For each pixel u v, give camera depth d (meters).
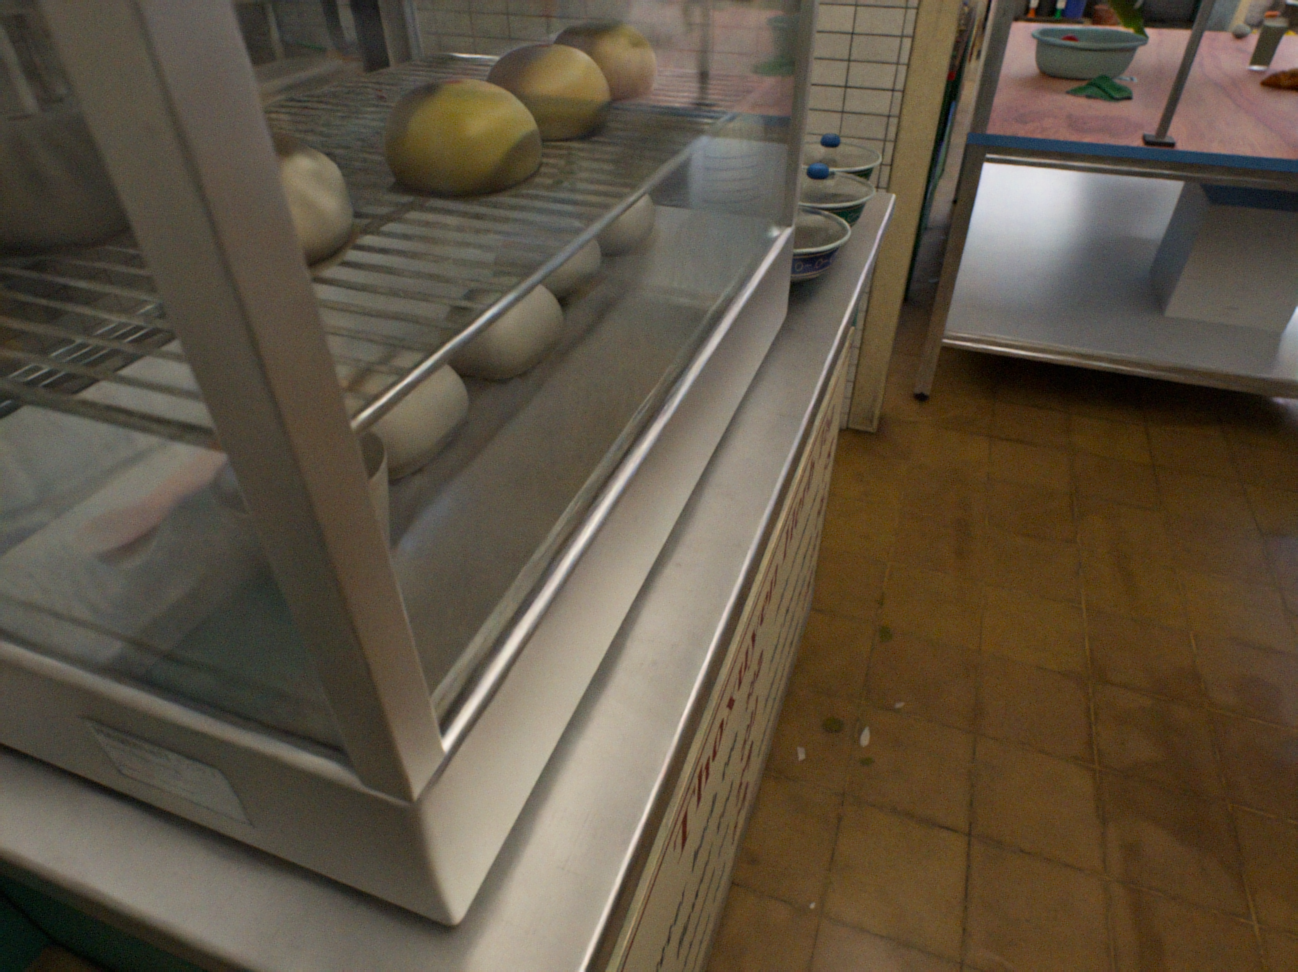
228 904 0.320
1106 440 2.142
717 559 0.481
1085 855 1.234
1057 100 2.120
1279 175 1.715
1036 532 1.841
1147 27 7.982
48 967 0.429
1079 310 2.244
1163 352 2.047
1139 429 2.184
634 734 0.383
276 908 0.318
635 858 0.337
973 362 2.484
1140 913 1.165
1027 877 1.207
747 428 0.595
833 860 1.227
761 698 0.908
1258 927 1.149
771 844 1.247
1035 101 2.110
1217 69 2.464
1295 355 2.035
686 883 0.636
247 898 0.321
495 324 0.422
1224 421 2.217
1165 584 1.706
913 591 1.689
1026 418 2.228
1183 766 1.357
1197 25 1.633
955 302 2.285
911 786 1.327
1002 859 1.229
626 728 0.386
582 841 0.341
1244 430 2.181
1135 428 2.188
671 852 0.534
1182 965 1.109
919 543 1.810
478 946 0.307
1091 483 1.990
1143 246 2.633
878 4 1.590
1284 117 1.975
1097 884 1.198
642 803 0.355
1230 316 2.161
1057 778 1.339
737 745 0.776
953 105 3.686
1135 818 1.282
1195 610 1.646
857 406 2.140
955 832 1.263
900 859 1.229
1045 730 1.414
